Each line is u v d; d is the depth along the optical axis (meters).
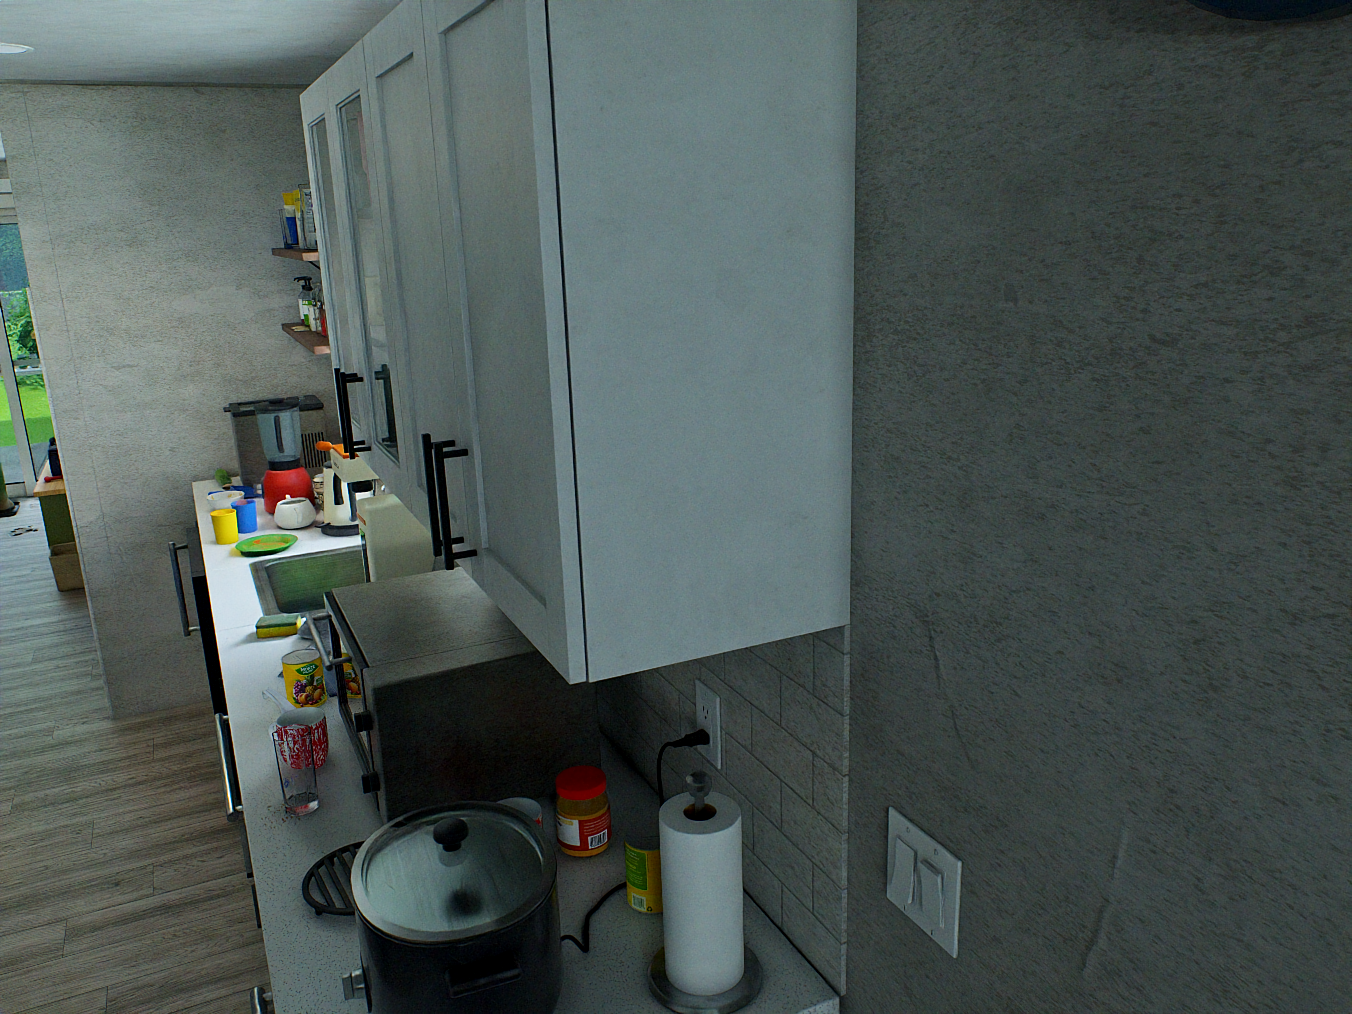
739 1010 1.291
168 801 3.570
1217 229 0.702
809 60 1.000
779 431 1.081
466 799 1.688
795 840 1.356
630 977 1.354
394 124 1.423
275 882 1.575
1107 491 0.820
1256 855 0.746
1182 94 0.711
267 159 3.960
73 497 3.942
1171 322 0.745
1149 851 0.834
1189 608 0.767
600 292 0.964
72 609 5.431
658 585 1.062
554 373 0.964
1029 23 0.821
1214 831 0.775
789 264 1.041
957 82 0.902
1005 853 0.994
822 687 1.239
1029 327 0.868
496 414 1.174
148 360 3.944
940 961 1.117
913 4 0.938
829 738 1.241
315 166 2.110
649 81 0.938
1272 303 0.675
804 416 1.090
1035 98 0.827
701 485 1.056
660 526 1.047
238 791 3.335
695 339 1.016
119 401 3.934
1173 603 0.779
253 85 3.835
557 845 1.644
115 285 3.842
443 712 1.636
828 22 1.000
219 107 3.853
